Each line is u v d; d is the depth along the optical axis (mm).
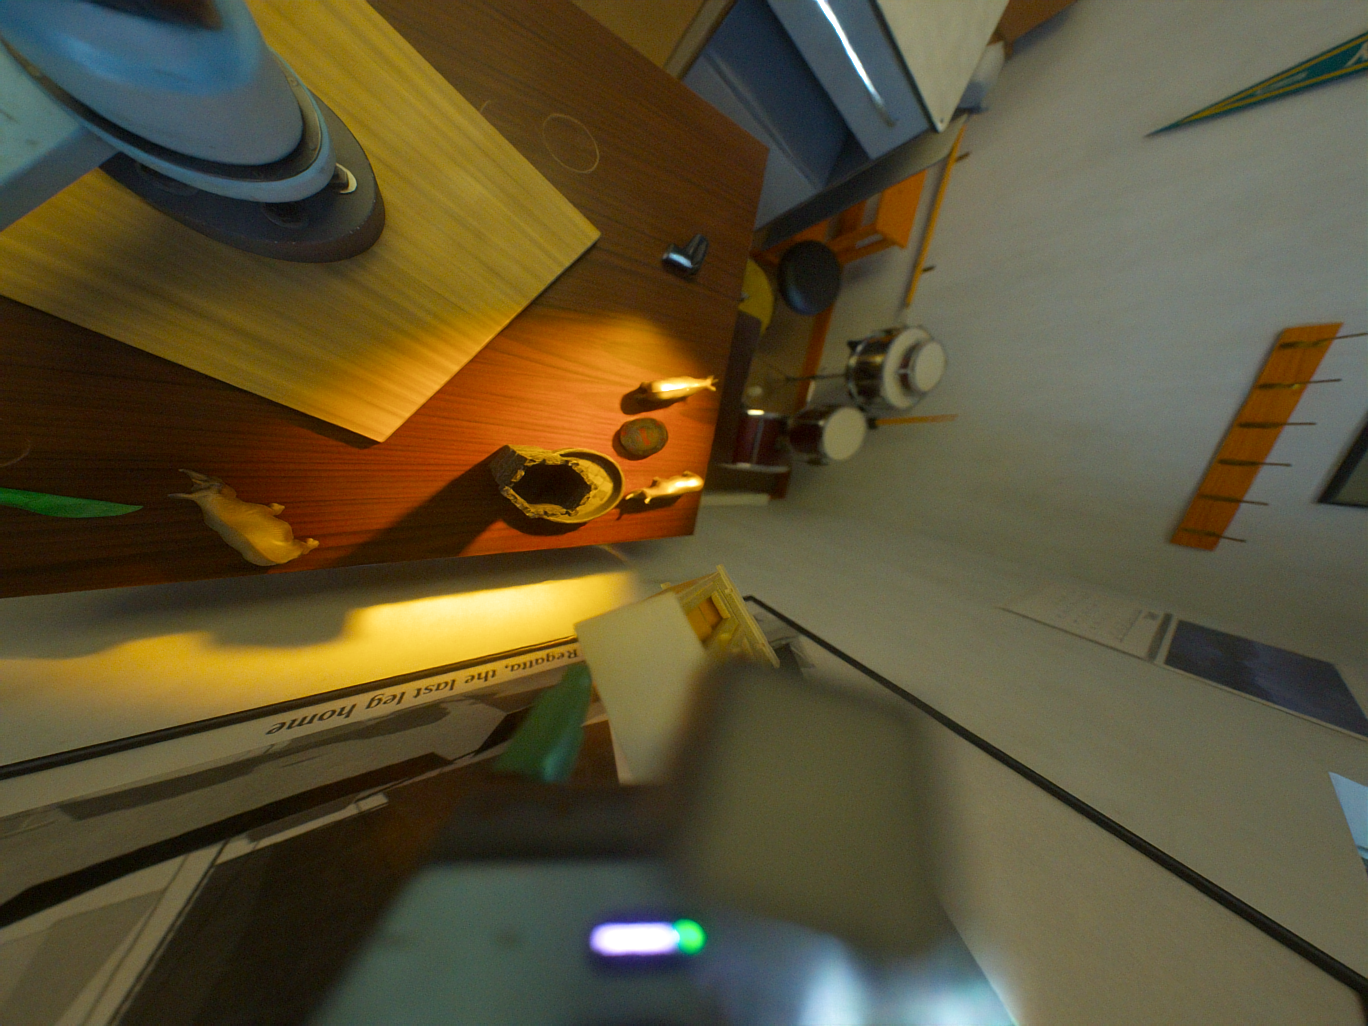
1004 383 1209
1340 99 757
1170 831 325
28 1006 172
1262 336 824
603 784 91
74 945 192
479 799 87
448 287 364
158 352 283
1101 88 1040
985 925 238
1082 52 1073
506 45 348
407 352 362
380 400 362
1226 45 871
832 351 1761
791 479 1956
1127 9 1002
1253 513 829
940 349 1174
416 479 412
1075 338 1073
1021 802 328
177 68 164
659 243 479
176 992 180
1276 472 807
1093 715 470
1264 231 825
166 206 241
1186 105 917
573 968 56
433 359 375
